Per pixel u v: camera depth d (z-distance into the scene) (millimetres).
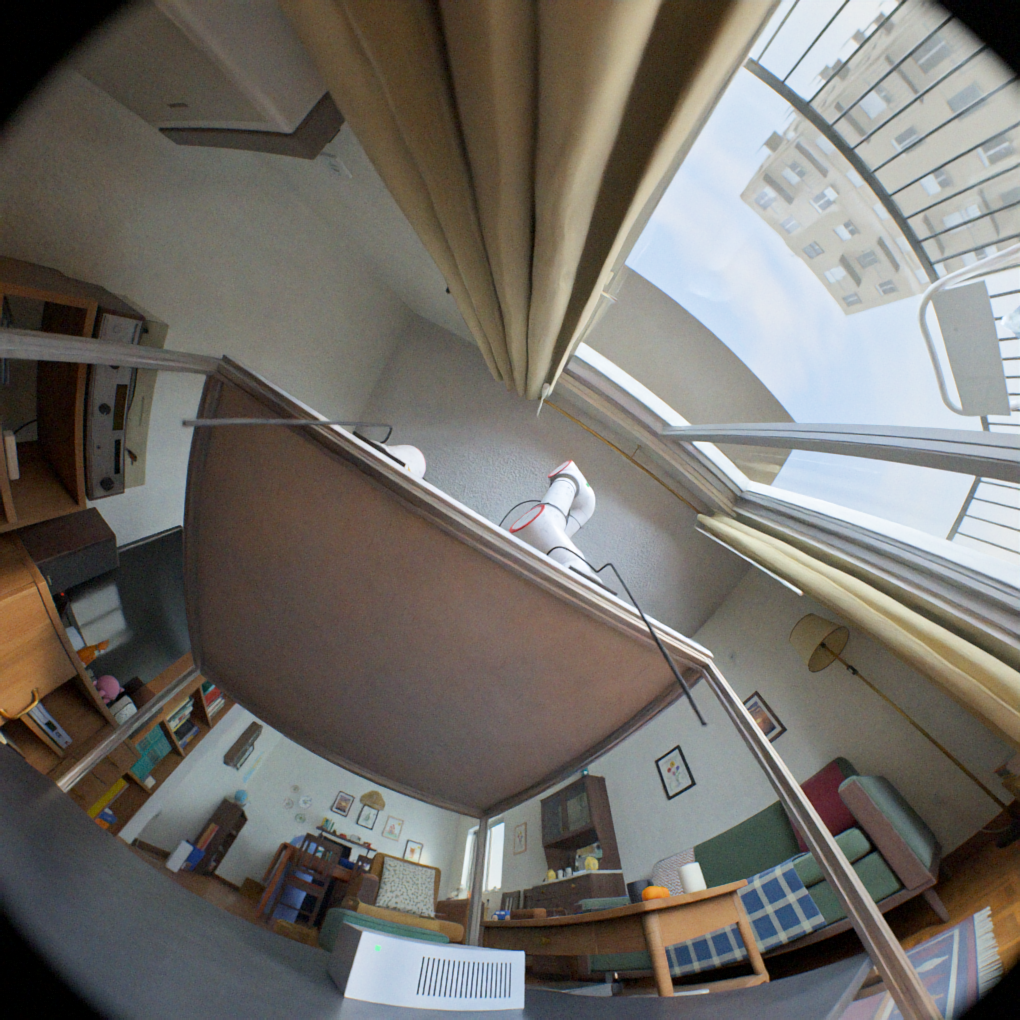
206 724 1171
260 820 2267
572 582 552
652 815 1747
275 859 1262
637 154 160
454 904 973
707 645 2494
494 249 274
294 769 3298
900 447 328
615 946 311
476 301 508
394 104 94
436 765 792
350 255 991
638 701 674
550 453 2190
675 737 2147
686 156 189
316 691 692
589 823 1934
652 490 2271
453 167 177
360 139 136
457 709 683
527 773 795
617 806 2088
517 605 576
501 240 251
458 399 2066
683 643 613
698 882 466
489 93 77
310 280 904
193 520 509
